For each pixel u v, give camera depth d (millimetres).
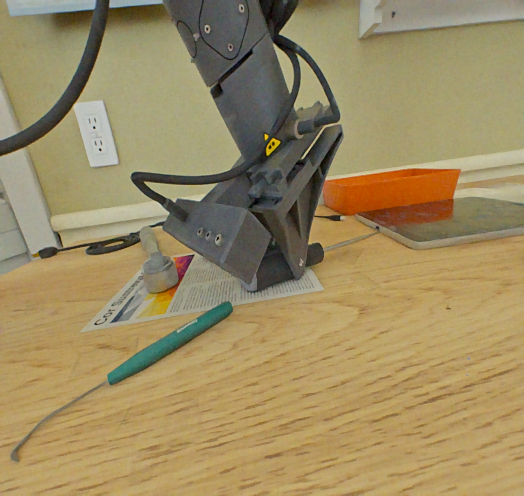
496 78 583
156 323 202
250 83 152
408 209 402
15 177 515
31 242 557
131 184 560
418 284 207
